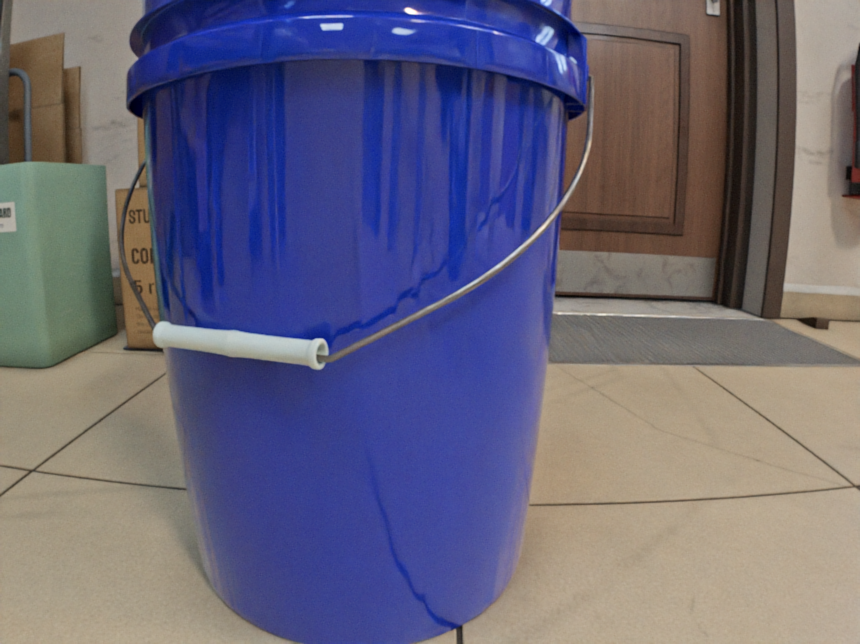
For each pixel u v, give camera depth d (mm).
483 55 235
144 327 969
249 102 239
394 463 288
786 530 433
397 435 284
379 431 281
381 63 232
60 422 651
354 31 217
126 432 636
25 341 847
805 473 533
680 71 1400
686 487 524
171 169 272
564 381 857
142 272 943
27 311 834
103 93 1293
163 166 277
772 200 1315
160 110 270
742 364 945
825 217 1301
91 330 1001
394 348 271
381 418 279
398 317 267
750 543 420
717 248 1527
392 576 309
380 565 305
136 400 743
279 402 278
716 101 1420
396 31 220
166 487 520
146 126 293
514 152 272
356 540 298
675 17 1365
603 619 349
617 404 758
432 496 302
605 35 1393
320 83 233
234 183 252
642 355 1004
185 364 304
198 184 261
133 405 724
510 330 302
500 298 290
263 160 245
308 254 254
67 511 456
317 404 275
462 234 267
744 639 312
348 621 316
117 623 328
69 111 1244
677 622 338
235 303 269
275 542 305
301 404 276
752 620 329
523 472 355
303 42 218
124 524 447
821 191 1284
